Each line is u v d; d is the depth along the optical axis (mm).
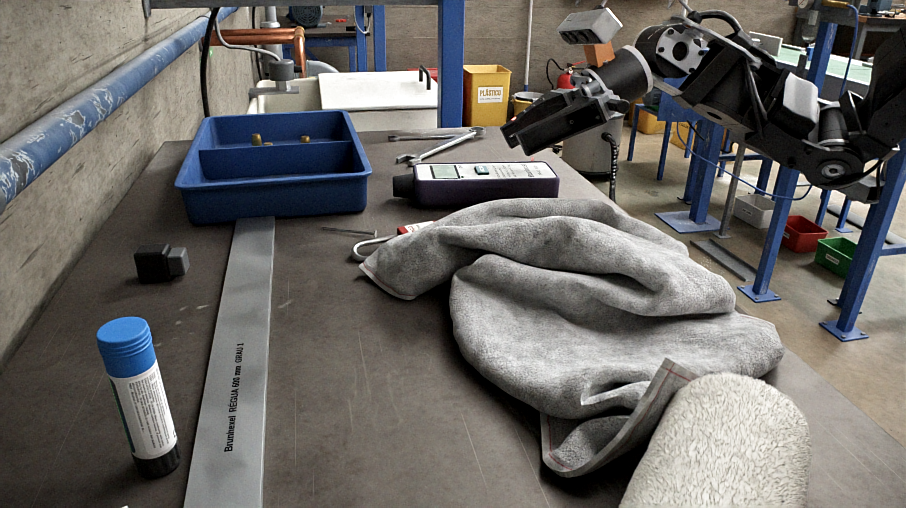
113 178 748
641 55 621
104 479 337
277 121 905
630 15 4457
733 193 2744
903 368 1930
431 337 474
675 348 436
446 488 340
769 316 2213
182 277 551
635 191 3367
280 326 483
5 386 406
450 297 488
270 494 332
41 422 376
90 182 670
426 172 717
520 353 427
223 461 343
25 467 342
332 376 428
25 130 453
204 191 631
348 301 519
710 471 254
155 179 784
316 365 439
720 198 3301
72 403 393
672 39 620
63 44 615
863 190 1991
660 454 278
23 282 499
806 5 1838
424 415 394
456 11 1028
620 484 344
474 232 497
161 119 1006
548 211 586
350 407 399
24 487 328
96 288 529
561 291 464
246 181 636
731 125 661
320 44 3084
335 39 3089
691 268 471
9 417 379
